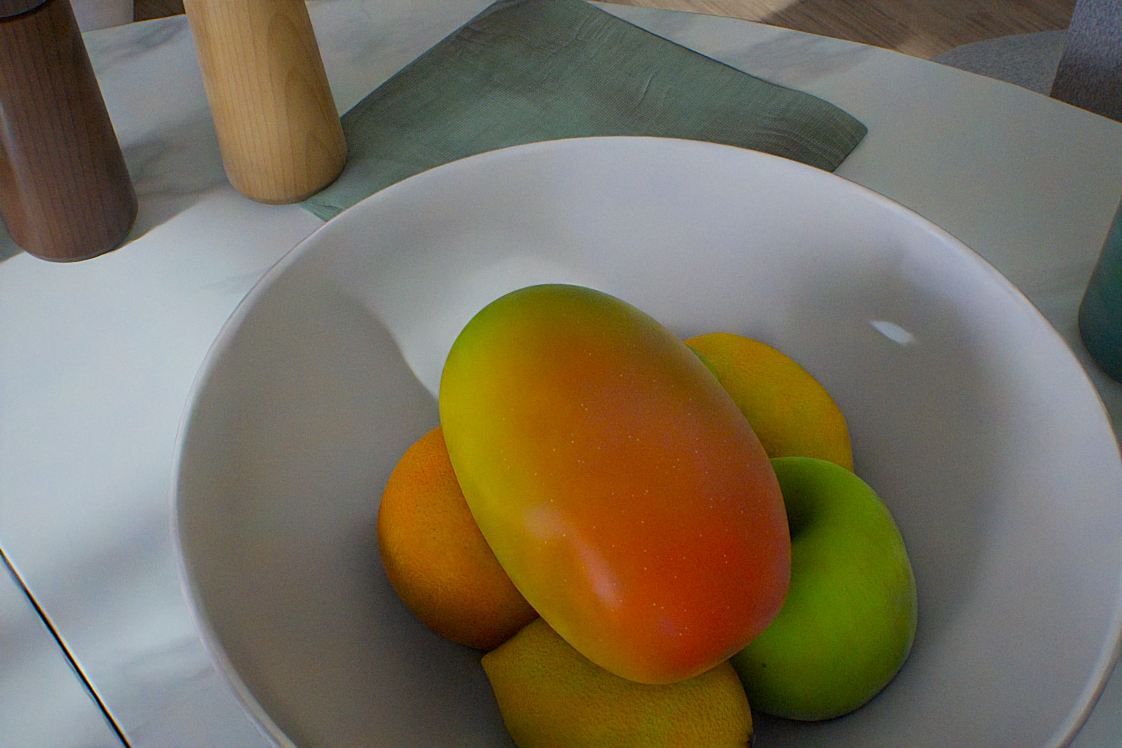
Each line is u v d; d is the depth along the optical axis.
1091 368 0.597
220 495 0.457
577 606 0.382
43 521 0.541
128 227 0.634
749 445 0.401
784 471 0.456
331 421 0.511
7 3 0.535
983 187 0.668
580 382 0.391
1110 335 0.579
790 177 0.533
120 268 0.627
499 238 0.547
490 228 0.545
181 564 0.416
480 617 0.449
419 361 0.535
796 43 0.736
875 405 0.527
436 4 0.754
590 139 0.539
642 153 0.541
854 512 0.436
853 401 0.531
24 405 0.577
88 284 0.620
